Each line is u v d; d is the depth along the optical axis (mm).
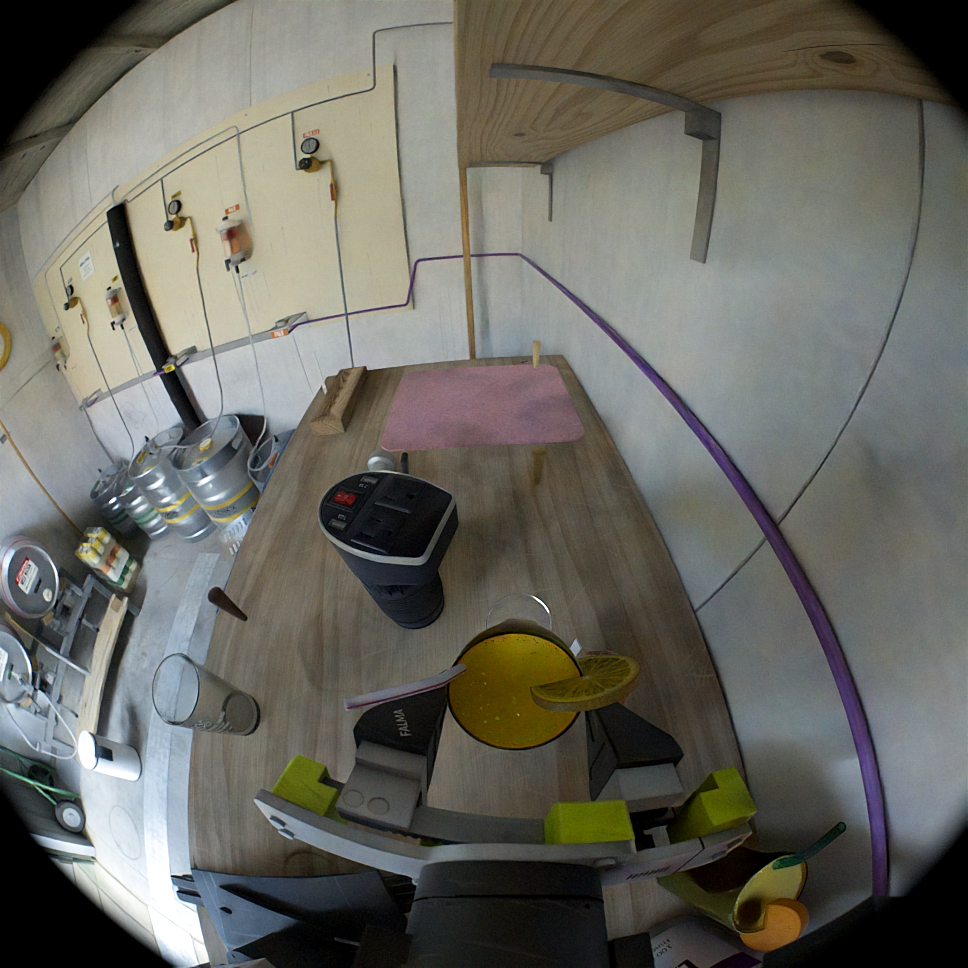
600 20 53
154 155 413
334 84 500
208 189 627
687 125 147
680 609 299
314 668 259
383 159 745
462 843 56
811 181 91
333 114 586
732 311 212
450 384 623
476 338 1280
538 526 387
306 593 319
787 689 153
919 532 73
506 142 361
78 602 654
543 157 480
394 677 261
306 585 327
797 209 113
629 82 119
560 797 180
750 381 208
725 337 228
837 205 82
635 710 231
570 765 201
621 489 426
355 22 327
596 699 95
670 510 352
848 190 69
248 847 105
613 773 79
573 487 431
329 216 849
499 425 524
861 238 77
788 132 83
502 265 1084
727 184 163
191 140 449
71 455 942
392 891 98
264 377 1248
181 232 696
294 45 331
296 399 1354
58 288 496
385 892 94
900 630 74
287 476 456
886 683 72
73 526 884
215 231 753
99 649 670
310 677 252
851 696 89
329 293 1046
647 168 256
